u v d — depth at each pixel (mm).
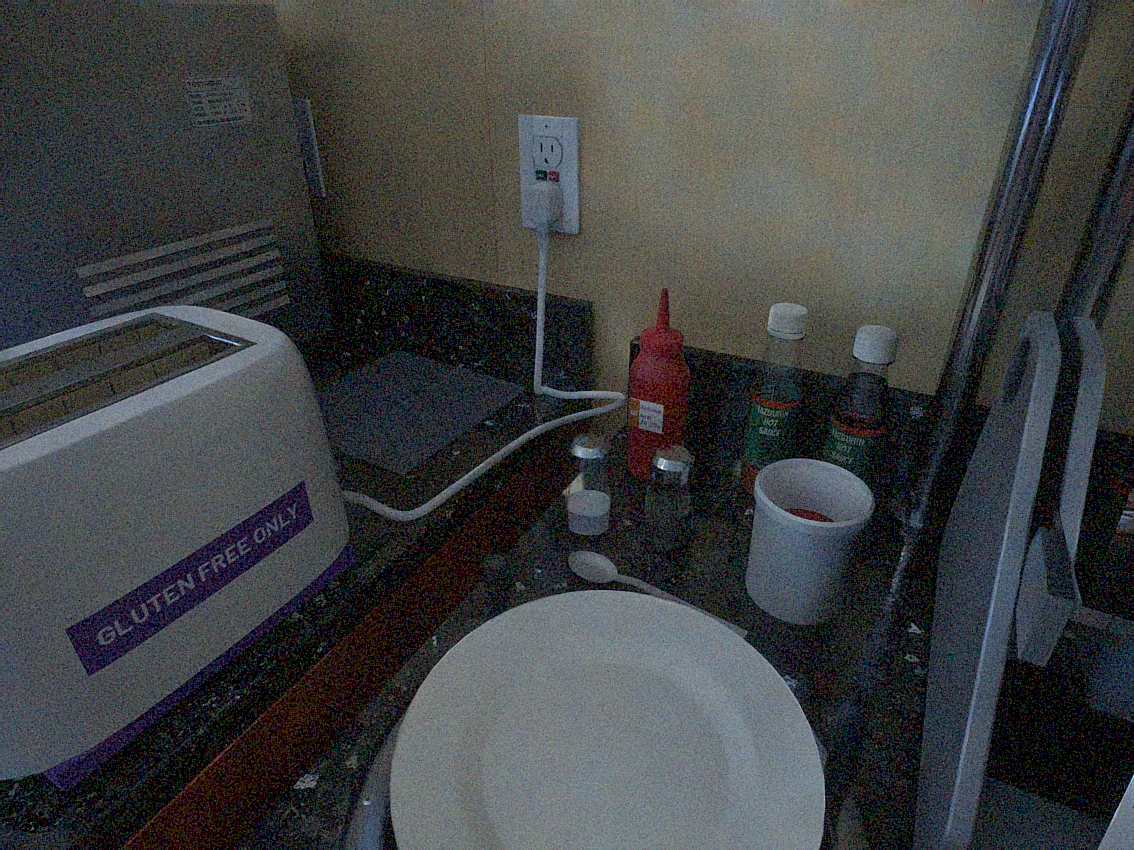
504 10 679
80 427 347
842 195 610
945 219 582
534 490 746
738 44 597
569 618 460
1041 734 448
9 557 320
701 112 635
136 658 382
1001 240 510
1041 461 345
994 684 318
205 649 420
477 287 813
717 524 634
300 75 827
